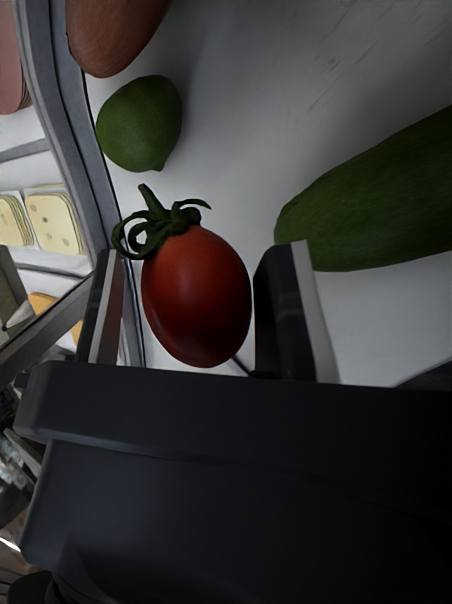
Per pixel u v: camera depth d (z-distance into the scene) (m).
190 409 0.068
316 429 0.052
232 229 0.208
